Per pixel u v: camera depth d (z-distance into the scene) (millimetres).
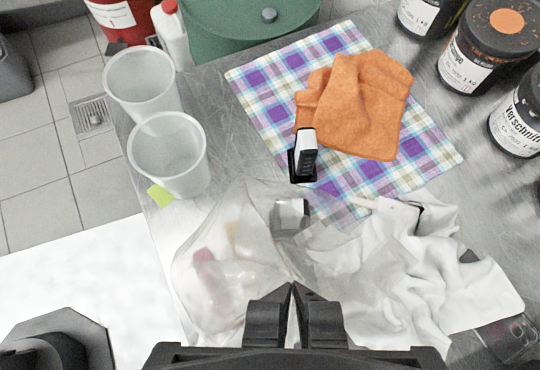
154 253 659
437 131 584
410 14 623
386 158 562
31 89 1631
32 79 1675
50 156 1536
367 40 648
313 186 544
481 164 567
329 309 196
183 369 158
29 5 1690
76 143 1561
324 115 551
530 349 472
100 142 1565
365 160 562
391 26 665
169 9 1245
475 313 458
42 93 1649
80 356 569
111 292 633
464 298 473
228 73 615
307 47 639
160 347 178
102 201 1469
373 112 587
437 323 450
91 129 1583
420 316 447
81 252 656
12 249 1390
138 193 536
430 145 574
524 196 549
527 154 553
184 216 525
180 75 615
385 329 446
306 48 638
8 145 1550
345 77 557
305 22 823
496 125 561
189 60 1412
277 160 559
